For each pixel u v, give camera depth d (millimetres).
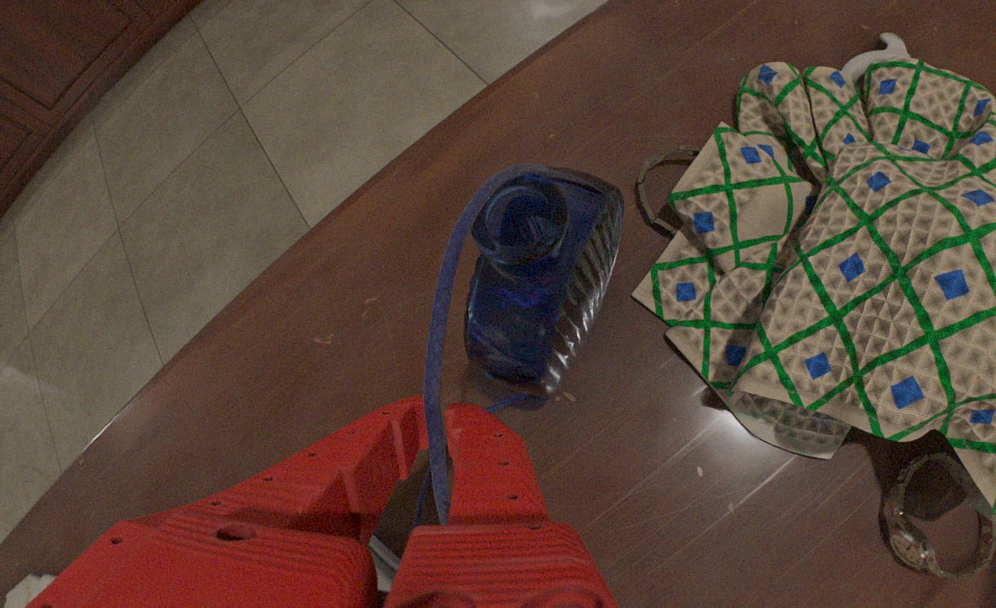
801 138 257
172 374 347
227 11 1734
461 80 1351
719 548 240
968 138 211
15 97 1509
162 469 328
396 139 1345
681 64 318
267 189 1410
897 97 236
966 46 274
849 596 216
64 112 1706
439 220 327
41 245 1668
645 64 324
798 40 304
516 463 83
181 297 1387
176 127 1607
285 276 344
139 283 1450
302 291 337
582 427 274
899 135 235
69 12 1444
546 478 271
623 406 272
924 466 224
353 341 318
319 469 81
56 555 334
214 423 327
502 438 92
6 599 337
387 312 318
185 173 1525
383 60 1441
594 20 344
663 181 300
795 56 302
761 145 275
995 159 176
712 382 258
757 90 279
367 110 1399
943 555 208
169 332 1366
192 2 1788
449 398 295
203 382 338
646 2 339
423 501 275
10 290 1662
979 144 182
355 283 329
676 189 261
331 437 93
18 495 1379
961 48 275
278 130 1465
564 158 319
